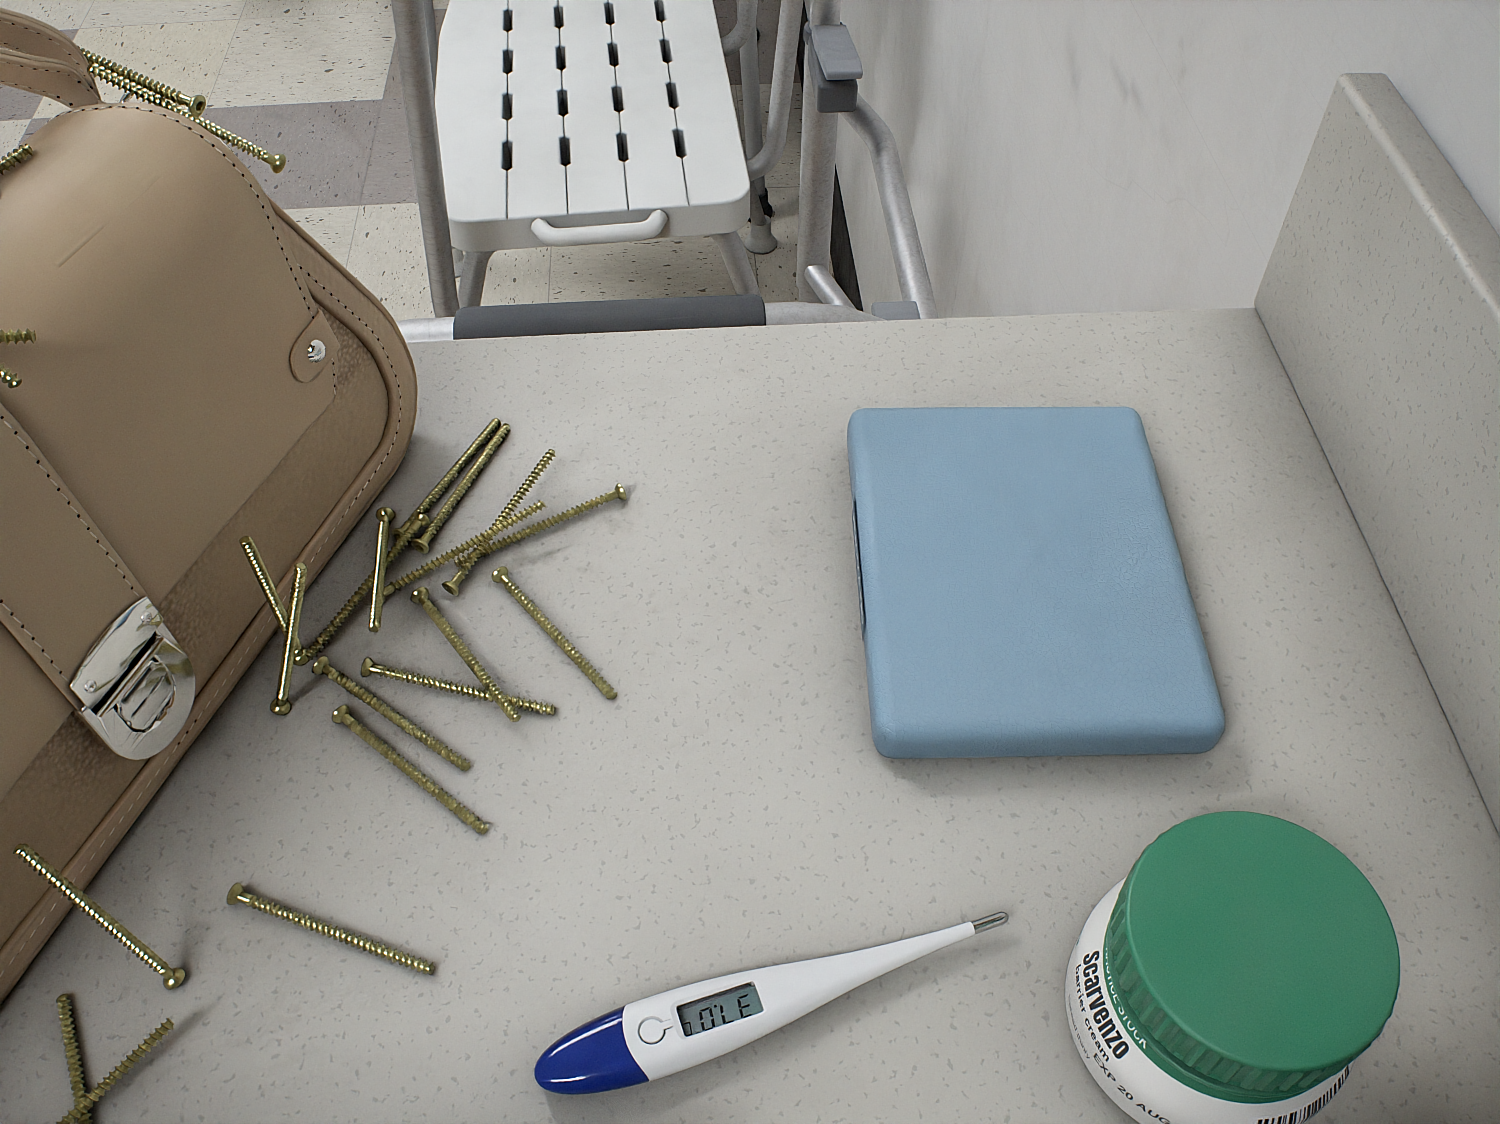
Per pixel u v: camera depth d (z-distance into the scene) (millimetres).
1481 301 348
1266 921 283
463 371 469
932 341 480
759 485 435
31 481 290
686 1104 309
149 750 345
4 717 298
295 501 392
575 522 424
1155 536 398
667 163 1324
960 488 410
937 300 1210
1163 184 632
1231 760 370
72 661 312
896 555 393
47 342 291
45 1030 318
